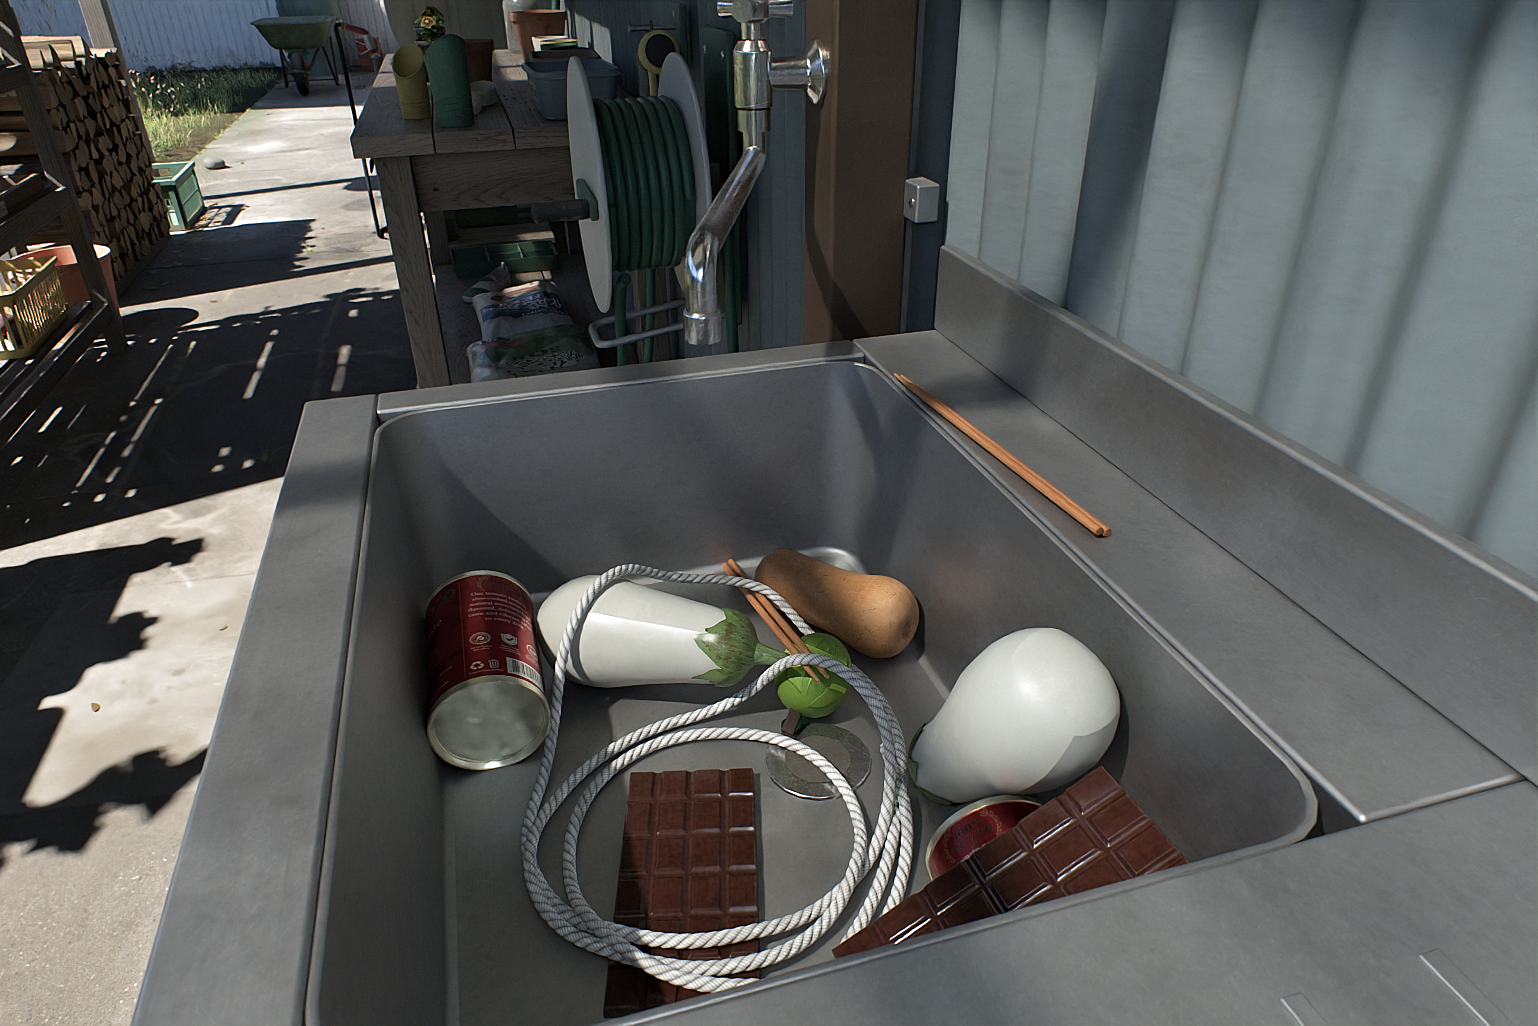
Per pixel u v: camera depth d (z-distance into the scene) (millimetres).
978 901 451
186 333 3232
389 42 10393
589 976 495
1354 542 438
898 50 762
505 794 602
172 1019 300
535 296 2725
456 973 497
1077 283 654
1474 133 382
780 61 768
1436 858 346
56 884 1327
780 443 786
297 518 562
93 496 2271
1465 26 394
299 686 434
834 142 783
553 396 718
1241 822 417
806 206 863
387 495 641
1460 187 390
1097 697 461
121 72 3890
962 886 460
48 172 2800
